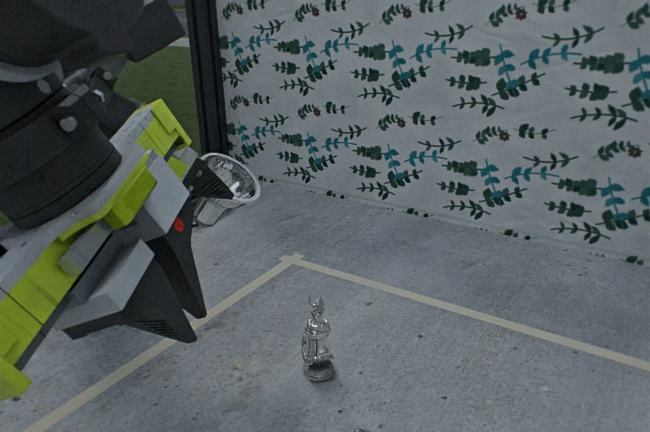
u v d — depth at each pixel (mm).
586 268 718
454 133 805
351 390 507
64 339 587
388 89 840
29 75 198
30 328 207
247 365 542
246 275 710
